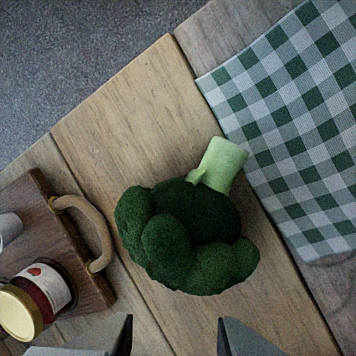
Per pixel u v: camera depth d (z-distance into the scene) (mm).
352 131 258
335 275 298
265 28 265
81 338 121
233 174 282
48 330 528
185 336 400
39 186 398
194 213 250
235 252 259
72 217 425
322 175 278
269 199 304
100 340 120
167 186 272
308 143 275
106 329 130
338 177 273
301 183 287
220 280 242
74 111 374
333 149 268
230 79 288
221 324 142
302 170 284
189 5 895
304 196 289
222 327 140
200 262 240
